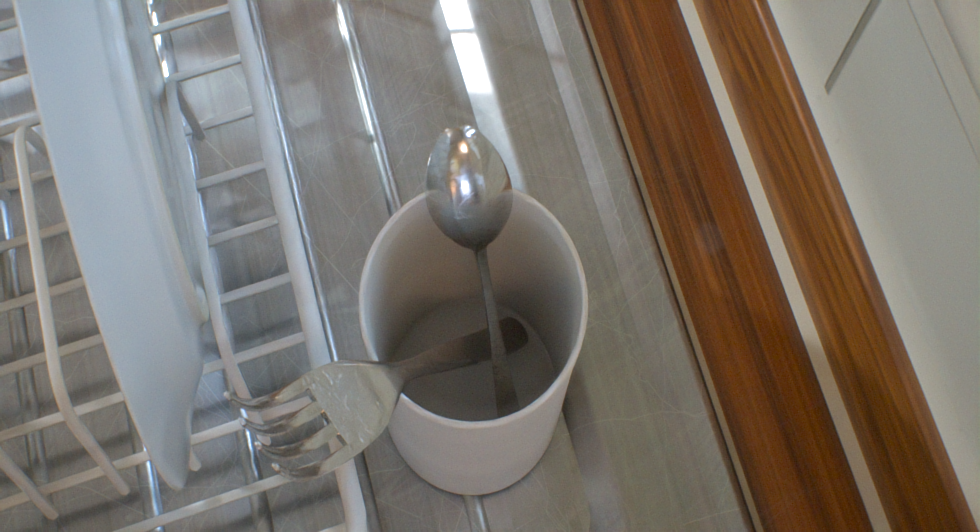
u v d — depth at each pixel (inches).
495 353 15.60
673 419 17.07
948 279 14.00
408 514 16.90
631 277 17.75
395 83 19.13
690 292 17.83
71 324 17.79
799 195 16.82
